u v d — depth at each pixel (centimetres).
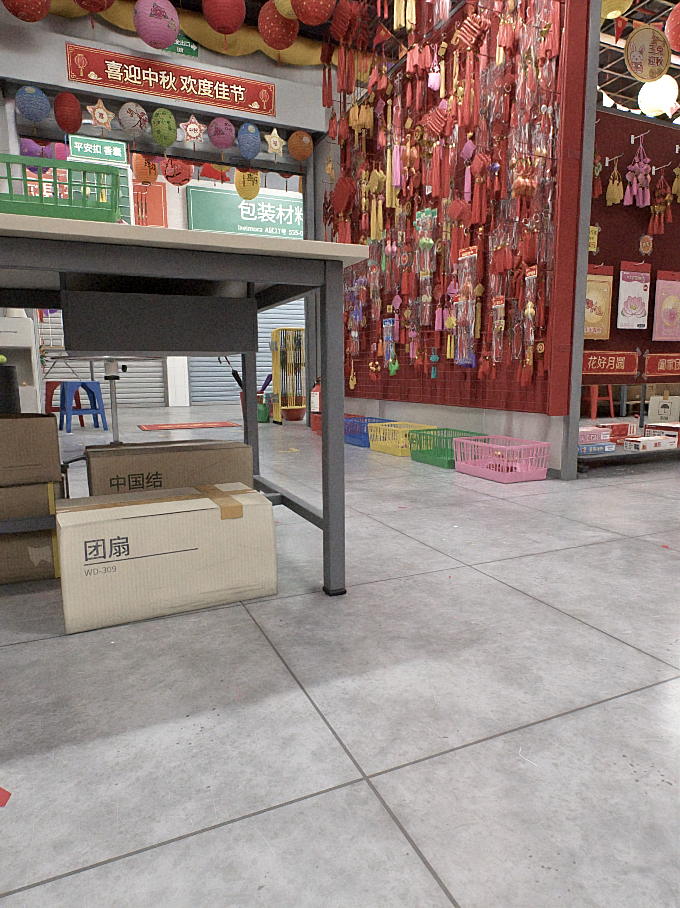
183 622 117.6
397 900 55.4
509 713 85.4
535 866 59.0
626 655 102.4
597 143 288.6
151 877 58.1
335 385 124.0
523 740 79.1
